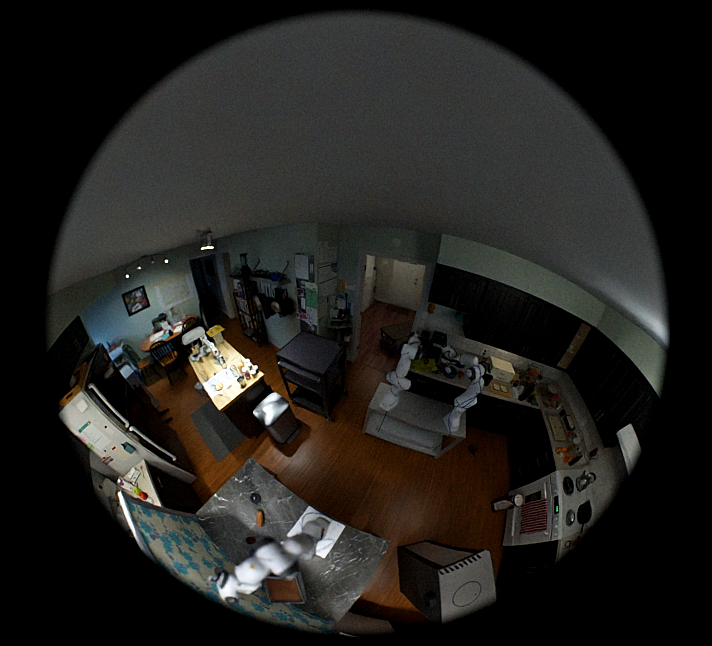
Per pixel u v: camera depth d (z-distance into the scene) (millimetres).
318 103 66
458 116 58
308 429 1926
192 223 517
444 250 1413
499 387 1529
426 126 88
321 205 658
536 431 1053
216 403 1149
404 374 1361
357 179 301
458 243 1315
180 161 77
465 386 1617
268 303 2448
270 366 2864
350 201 561
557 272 730
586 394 603
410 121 86
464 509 896
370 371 3021
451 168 167
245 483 756
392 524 900
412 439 1661
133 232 204
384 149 156
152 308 1980
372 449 1749
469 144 93
